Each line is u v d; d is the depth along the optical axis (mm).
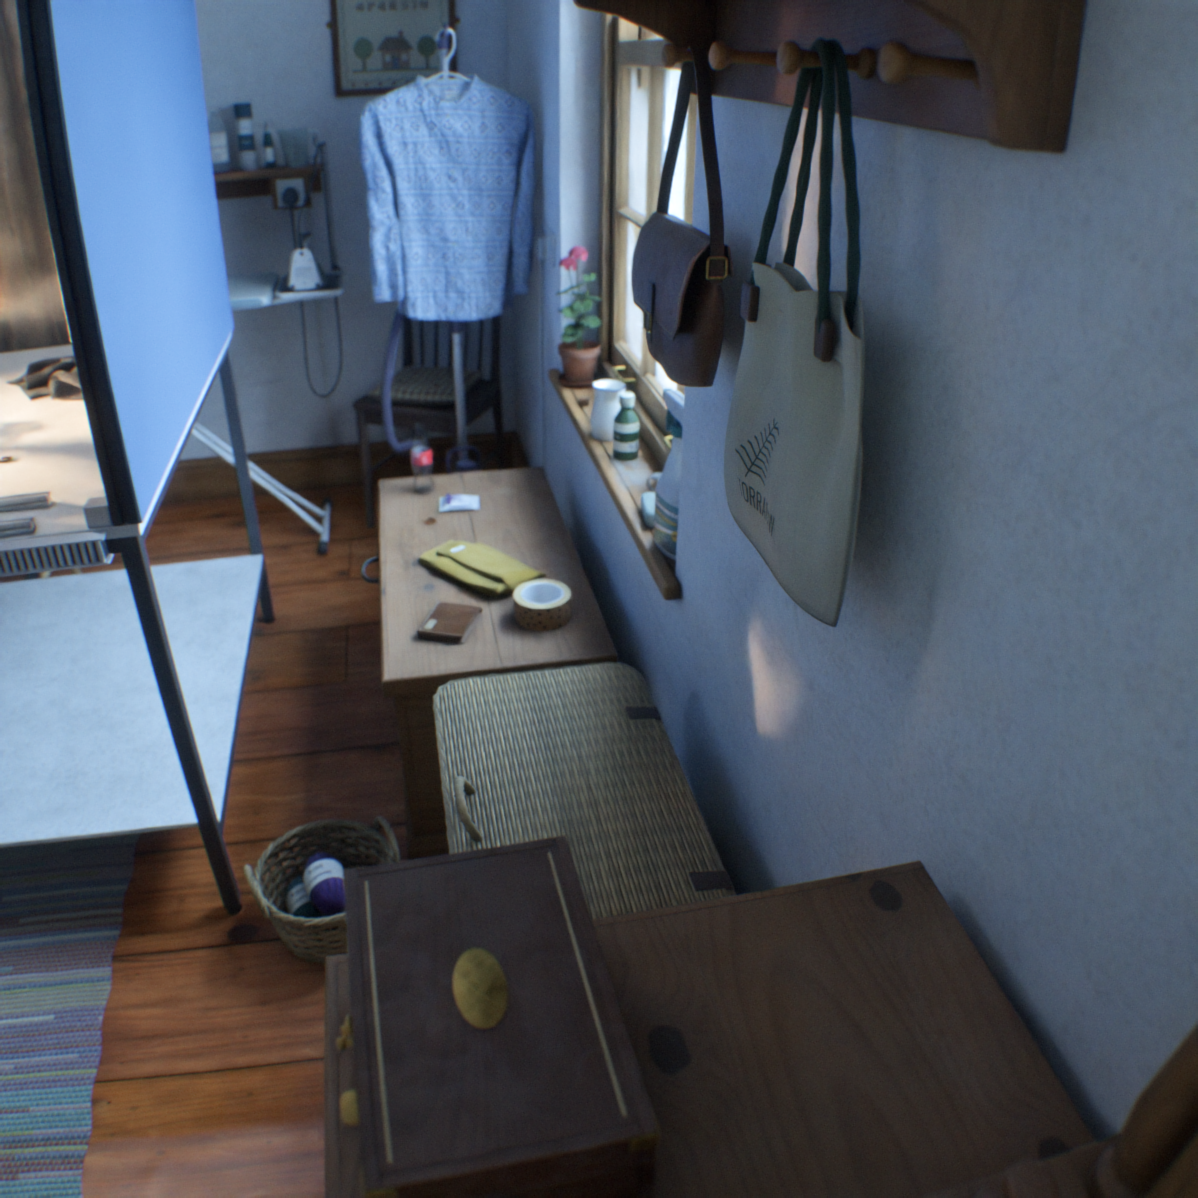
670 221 1155
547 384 2778
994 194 630
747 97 996
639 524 1734
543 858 652
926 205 718
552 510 2289
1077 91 529
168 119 1700
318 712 2417
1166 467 508
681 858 1179
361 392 3461
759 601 1201
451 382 3095
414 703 1746
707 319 1071
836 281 891
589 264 2377
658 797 1274
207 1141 1429
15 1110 1431
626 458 1979
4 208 2082
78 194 1155
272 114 2915
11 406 1885
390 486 2402
